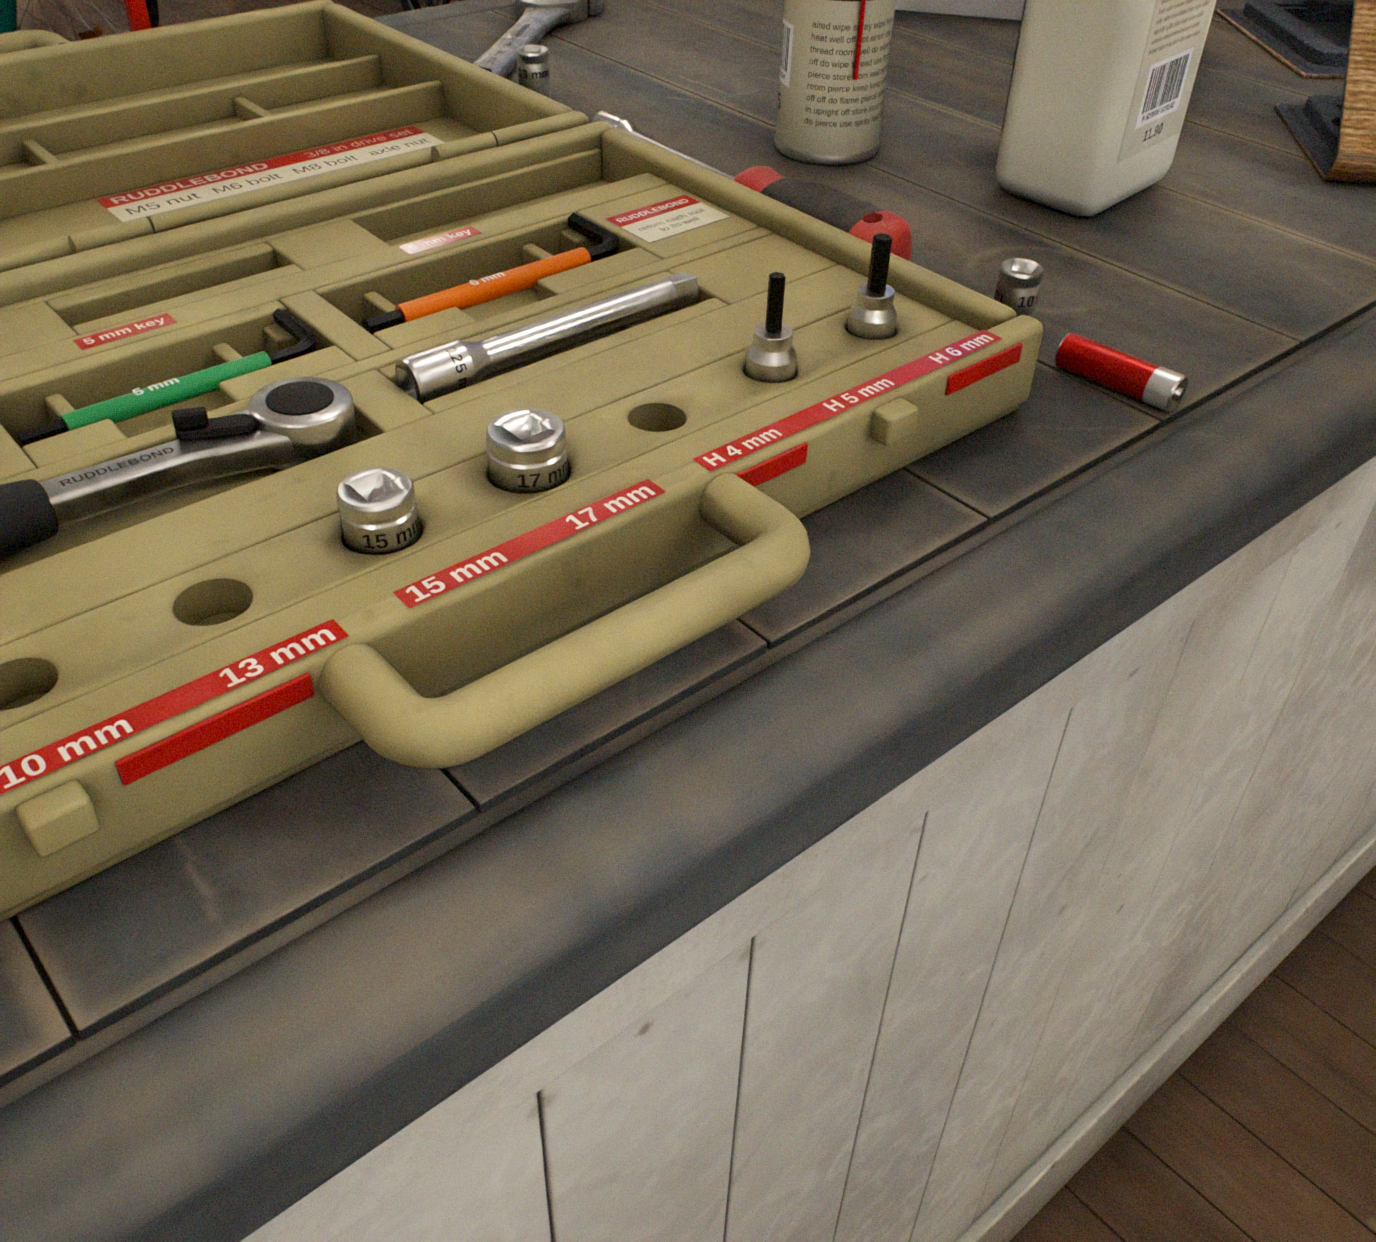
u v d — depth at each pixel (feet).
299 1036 0.892
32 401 1.389
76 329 1.475
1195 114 2.460
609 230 1.732
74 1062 0.887
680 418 1.387
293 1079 0.875
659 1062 1.525
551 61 2.607
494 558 1.115
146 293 1.578
